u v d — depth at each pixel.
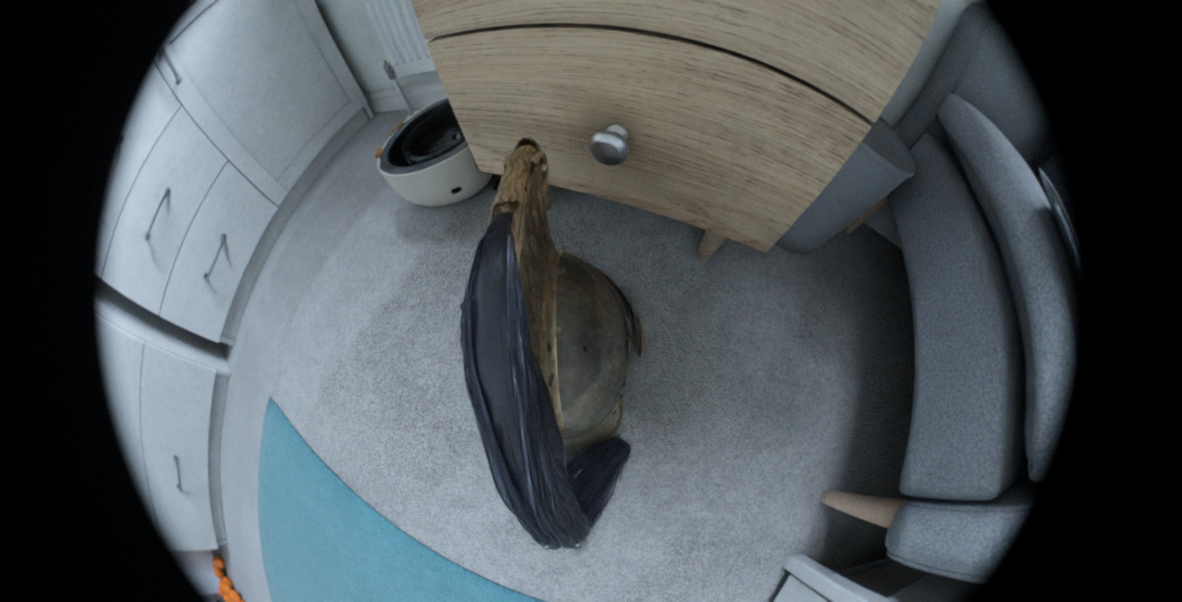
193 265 0.210
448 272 0.442
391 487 0.305
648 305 0.410
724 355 0.377
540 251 0.202
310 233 0.510
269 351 0.387
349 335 0.402
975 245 0.096
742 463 0.315
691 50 0.129
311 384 0.364
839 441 0.305
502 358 0.126
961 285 0.119
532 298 0.170
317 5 0.243
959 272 0.123
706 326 0.394
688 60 0.137
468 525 0.290
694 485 0.309
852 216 0.294
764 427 0.332
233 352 0.381
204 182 0.190
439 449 0.335
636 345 0.291
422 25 0.143
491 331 0.126
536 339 0.177
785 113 0.138
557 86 0.191
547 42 0.153
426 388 0.369
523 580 0.255
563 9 0.125
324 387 0.363
